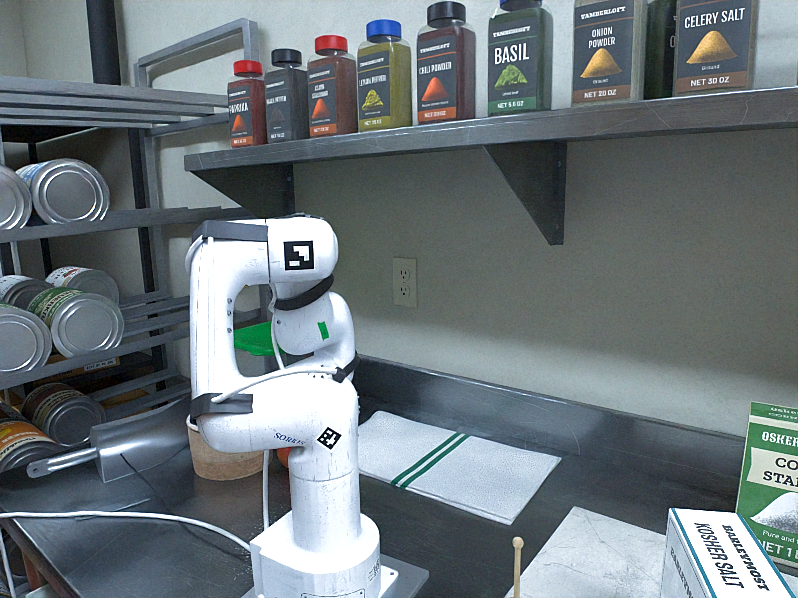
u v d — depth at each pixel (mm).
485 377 1132
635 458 918
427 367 1226
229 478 917
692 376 877
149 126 1750
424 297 1197
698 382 872
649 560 688
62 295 1147
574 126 638
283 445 556
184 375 1941
